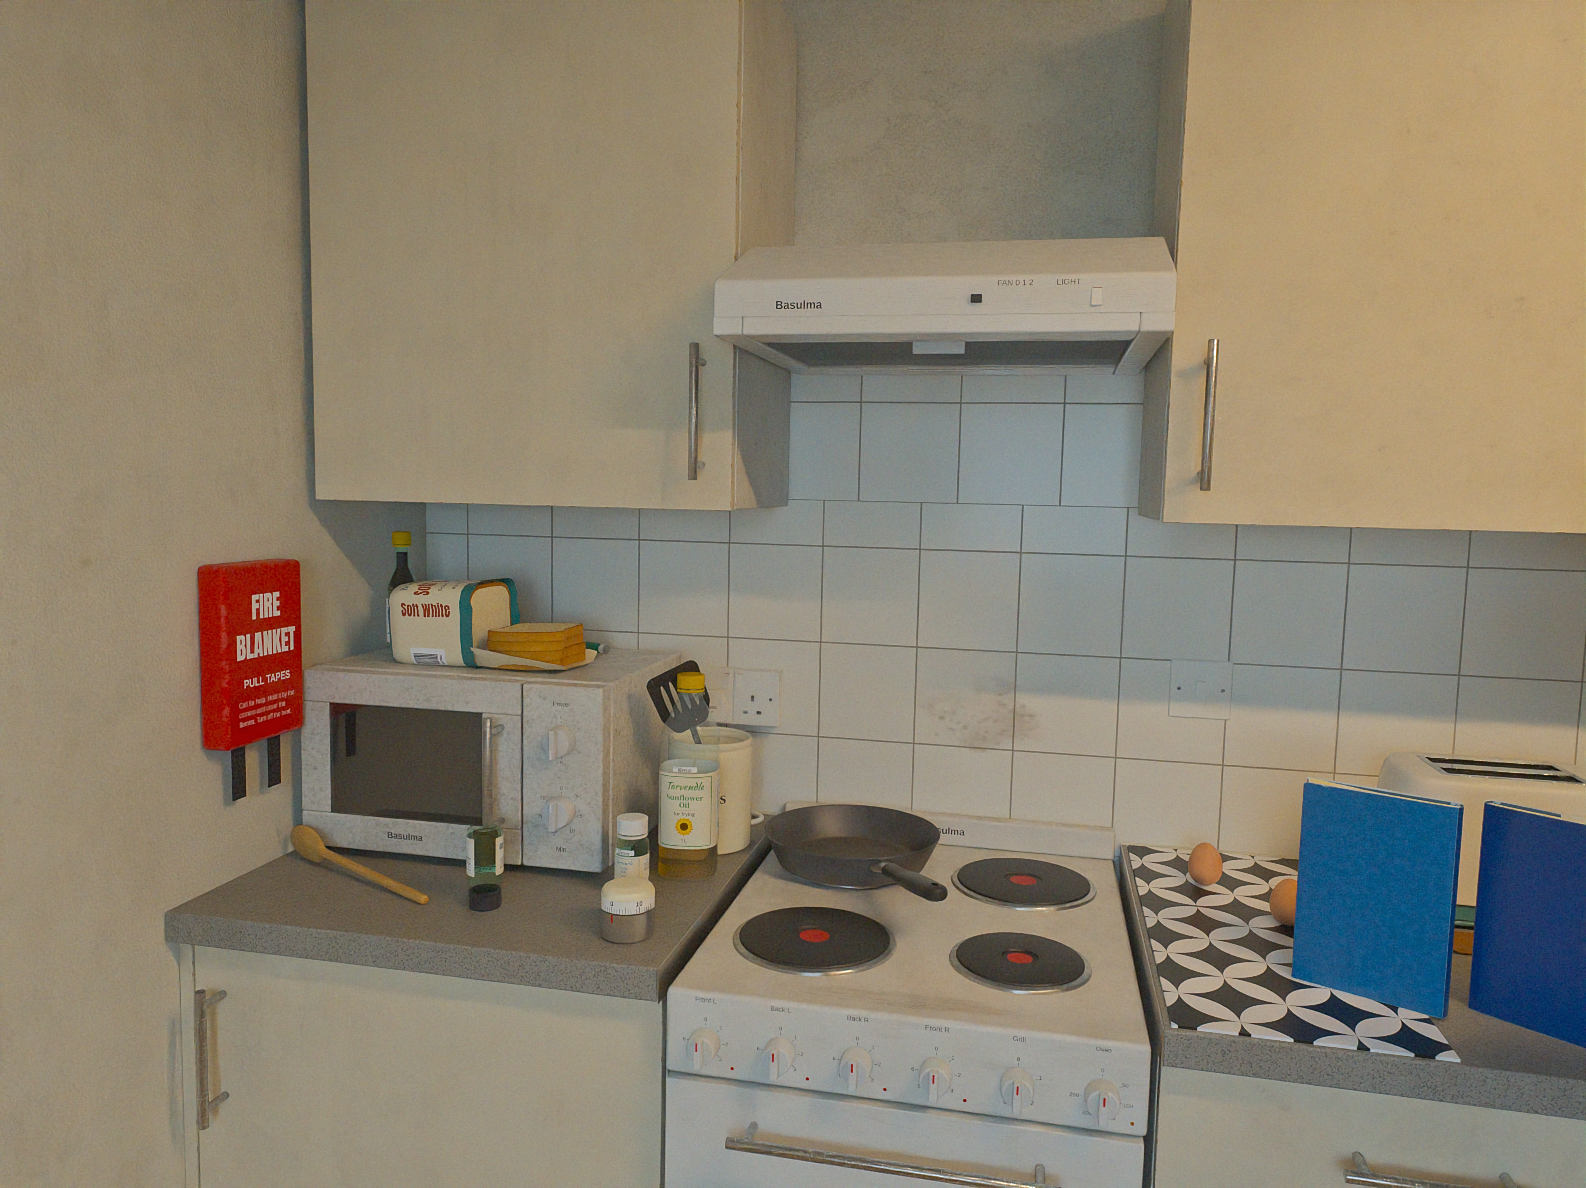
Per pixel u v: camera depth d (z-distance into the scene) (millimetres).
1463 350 1233
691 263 1410
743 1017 1192
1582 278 1203
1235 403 1288
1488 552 1537
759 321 1259
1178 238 1286
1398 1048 1068
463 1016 1292
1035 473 1657
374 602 1742
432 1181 1321
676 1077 1212
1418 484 1254
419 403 1508
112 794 1261
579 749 1451
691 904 1398
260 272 1461
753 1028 1191
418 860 1538
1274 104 1252
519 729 1468
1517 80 1200
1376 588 1571
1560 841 1089
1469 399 1236
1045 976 1237
